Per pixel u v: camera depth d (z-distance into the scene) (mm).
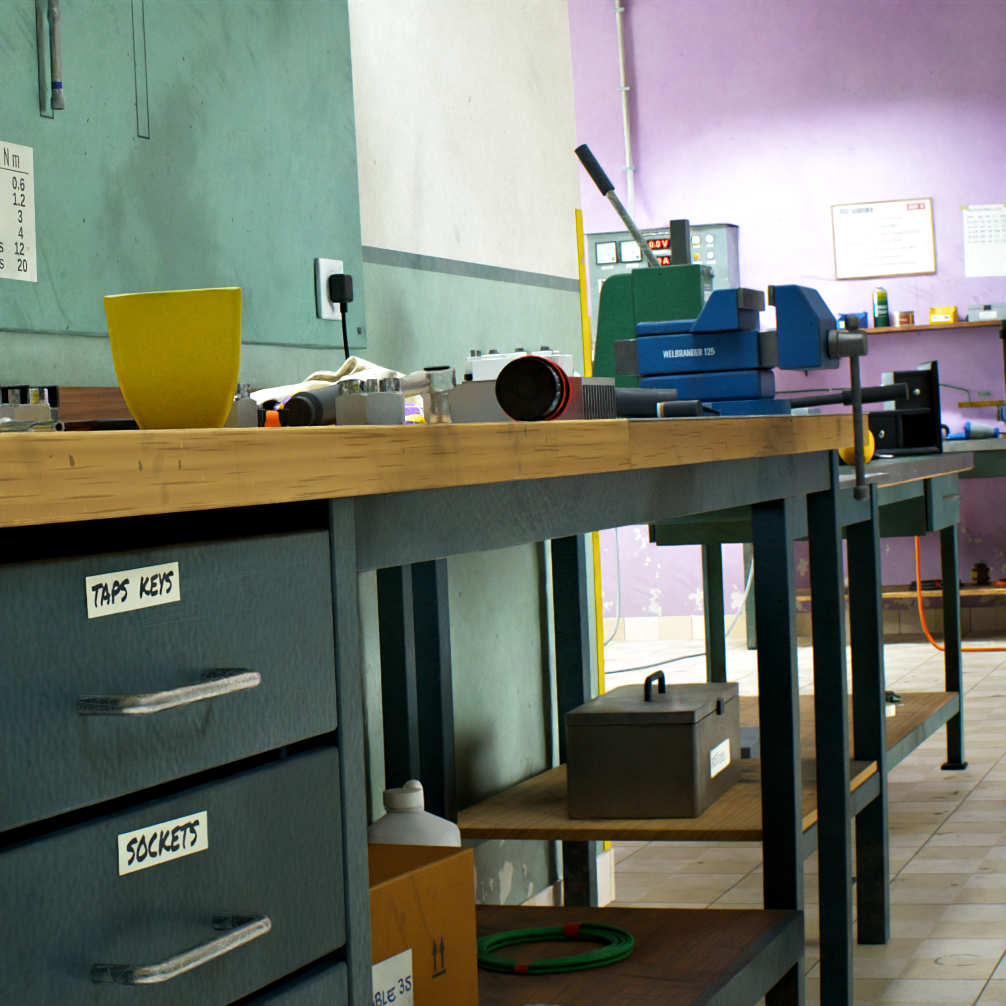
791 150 10072
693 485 2478
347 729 1605
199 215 3021
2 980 1186
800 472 2967
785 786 3294
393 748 3420
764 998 3596
